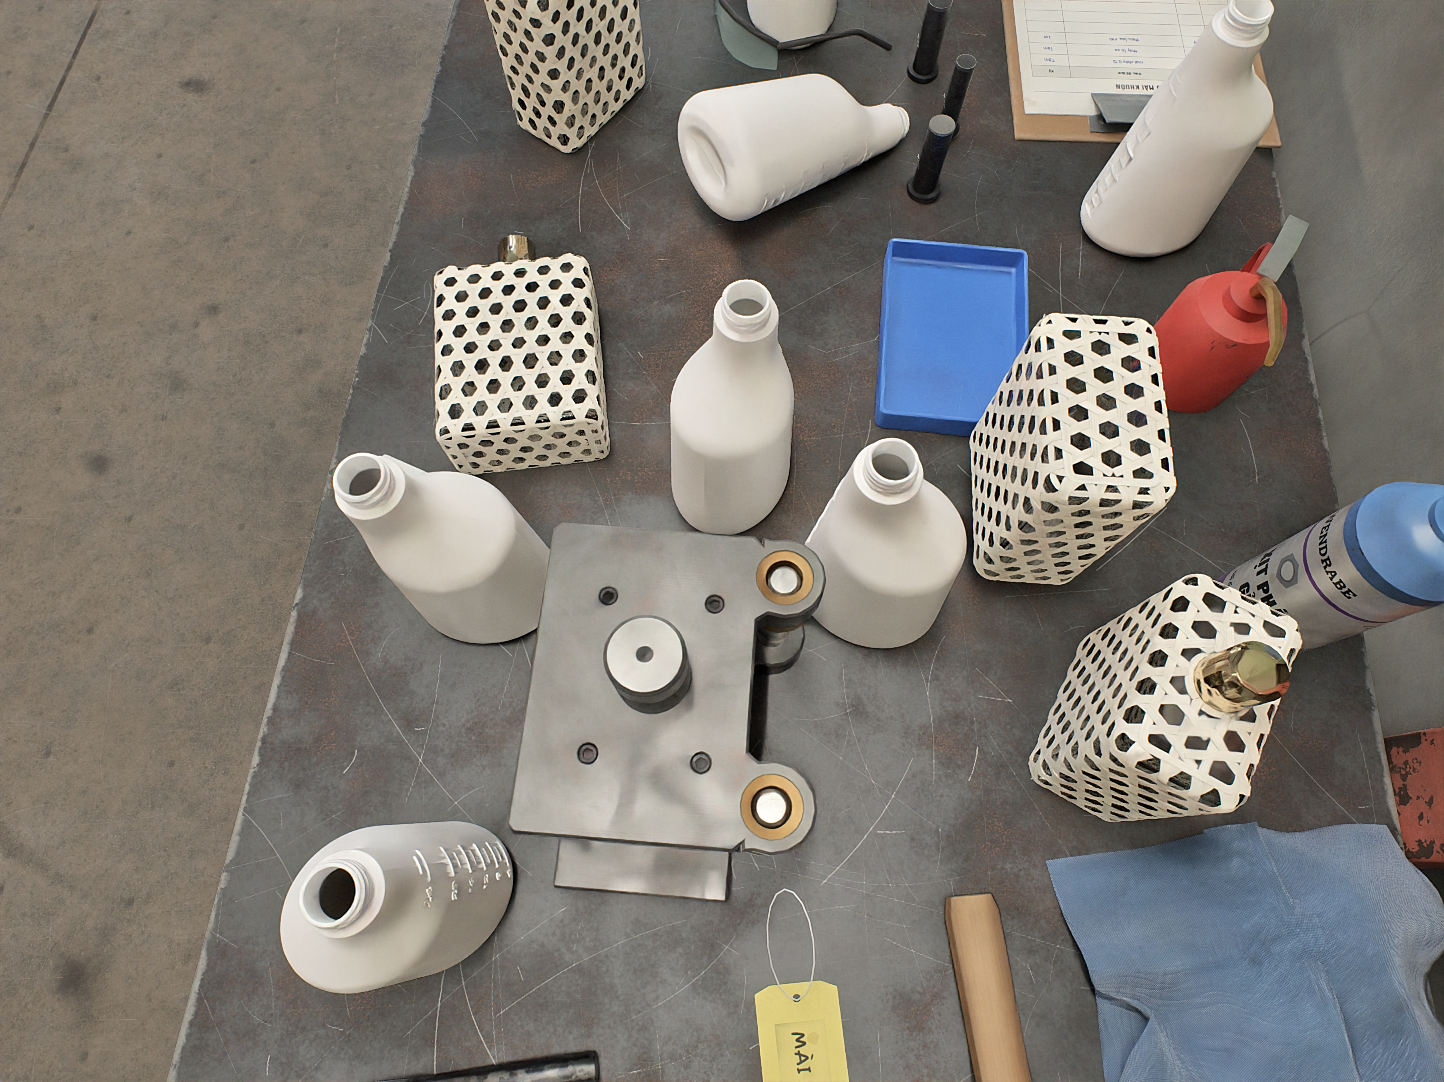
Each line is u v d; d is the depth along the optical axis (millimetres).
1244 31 524
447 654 582
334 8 1988
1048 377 452
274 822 545
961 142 739
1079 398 448
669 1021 504
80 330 1680
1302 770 553
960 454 634
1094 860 533
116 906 1312
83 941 1295
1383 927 472
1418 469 675
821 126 651
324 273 1725
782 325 674
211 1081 495
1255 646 401
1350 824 539
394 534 440
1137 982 489
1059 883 528
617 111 750
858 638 555
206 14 1983
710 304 681
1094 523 456
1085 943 499
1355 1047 462
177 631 1465
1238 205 713
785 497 622
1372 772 552
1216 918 500
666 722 417
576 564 446
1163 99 584
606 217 712
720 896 500
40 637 1462
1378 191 742
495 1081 481
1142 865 530
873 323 674
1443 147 674
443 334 594
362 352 667
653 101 757
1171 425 641
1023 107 747
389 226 1765
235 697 1424
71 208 1786
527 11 611
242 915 526
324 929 346
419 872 396
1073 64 763
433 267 695
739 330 455
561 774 409
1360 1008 462
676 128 746
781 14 739
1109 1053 496
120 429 1602
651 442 638
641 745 413
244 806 548
